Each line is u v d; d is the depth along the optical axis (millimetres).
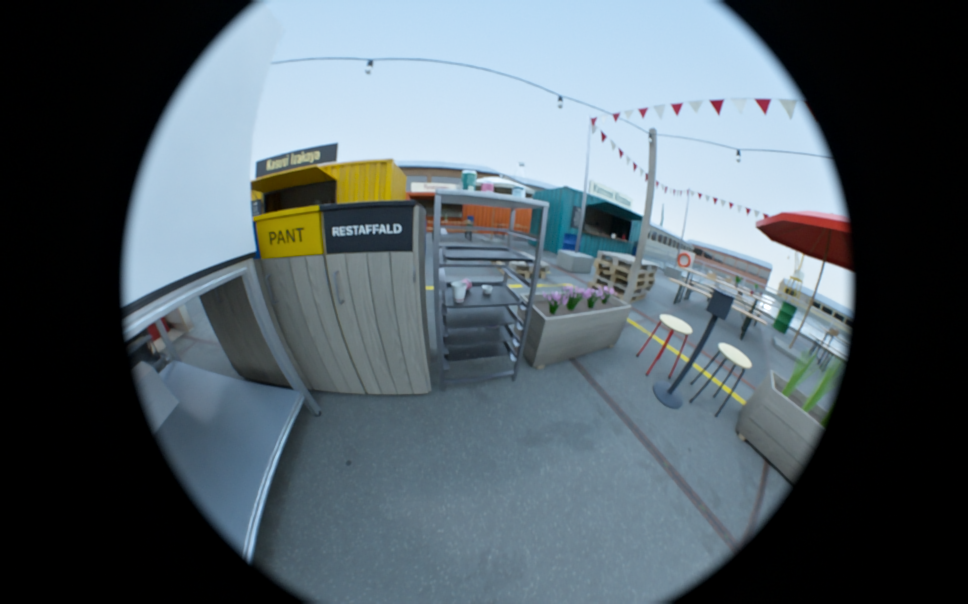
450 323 972
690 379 959
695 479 282
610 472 510
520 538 296
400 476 495
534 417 877
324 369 711
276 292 516
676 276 5631
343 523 222
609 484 454
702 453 387
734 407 524
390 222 599
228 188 187
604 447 648
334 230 539
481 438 746
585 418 843
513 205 879
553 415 884
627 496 371
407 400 902
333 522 207
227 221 213
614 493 406
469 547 261
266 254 452
